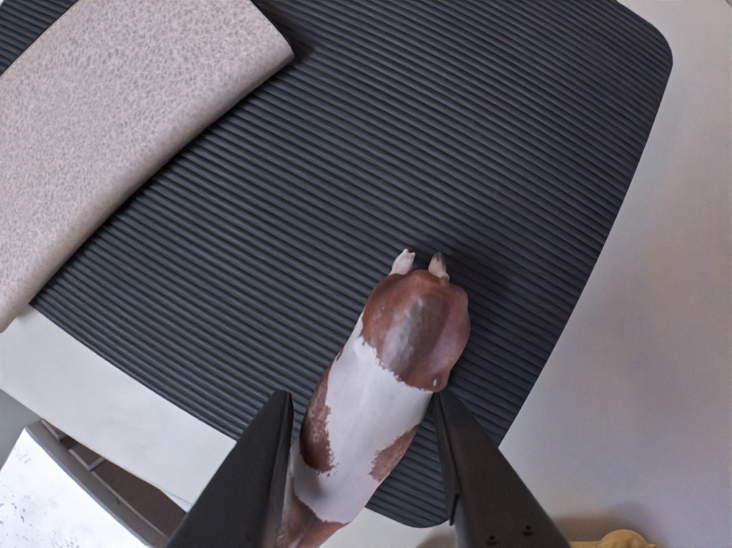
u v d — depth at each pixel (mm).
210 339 198
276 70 189
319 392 146
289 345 198
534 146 198
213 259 198
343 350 149
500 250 198
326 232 198
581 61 198
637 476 204
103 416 203
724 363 203
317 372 198
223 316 198
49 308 198
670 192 203
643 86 198
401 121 198
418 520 199
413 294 132
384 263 198
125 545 210
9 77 177
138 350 198
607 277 203
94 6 177
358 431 134
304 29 198
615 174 198
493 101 198
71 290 198
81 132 178
